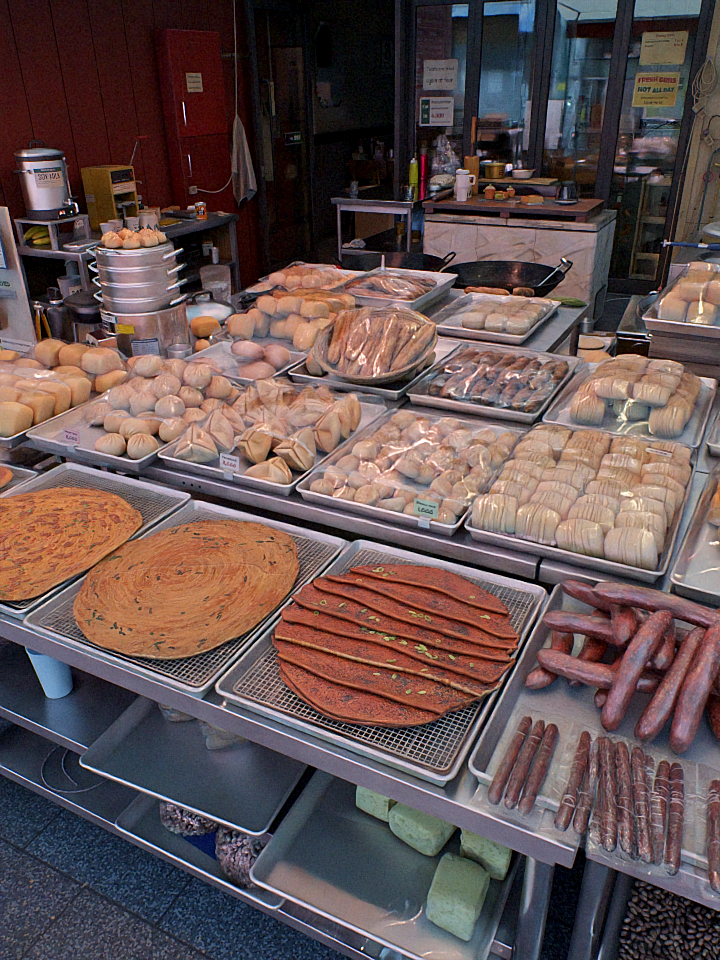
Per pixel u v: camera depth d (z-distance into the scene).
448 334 2.937
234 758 1.560
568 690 1.303
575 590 1.453
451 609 1.441
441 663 1.298
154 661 1.350
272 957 1.557
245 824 1.421
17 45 4.279
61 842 1.802
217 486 1.897
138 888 1.696
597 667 1.250
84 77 4.717
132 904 1.663
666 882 1.030
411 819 1.346
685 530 1.663
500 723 1.219
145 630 1.409
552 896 1.663
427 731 1.226
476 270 4.048
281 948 1.573
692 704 1.158
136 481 1.940
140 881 1.711
